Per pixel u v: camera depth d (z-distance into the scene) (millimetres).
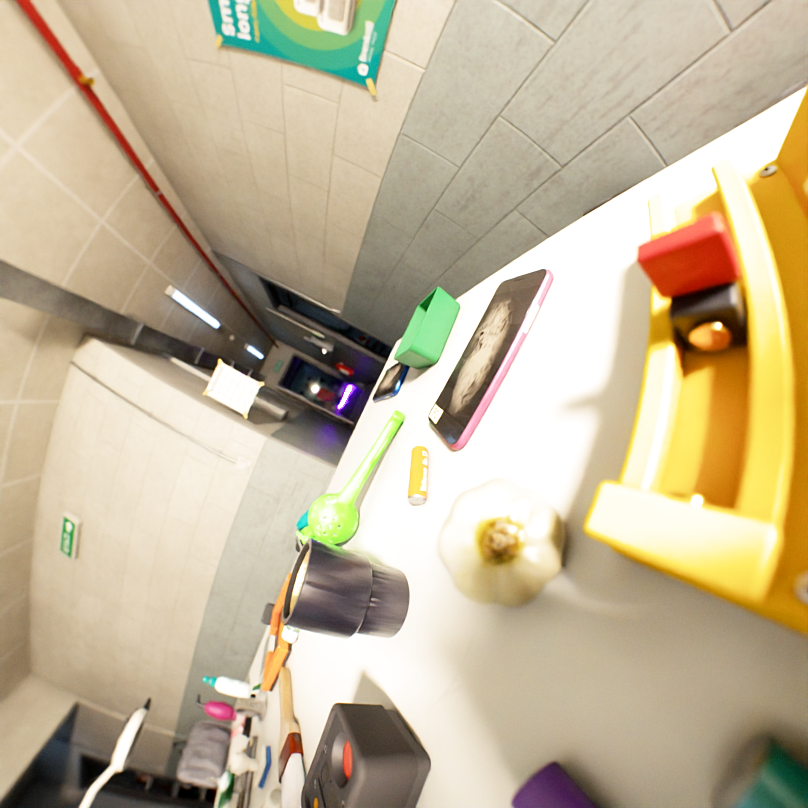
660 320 60
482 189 711
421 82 432
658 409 53
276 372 6390
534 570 71
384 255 1324
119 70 376
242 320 3810
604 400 96
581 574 71
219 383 1403
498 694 65
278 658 277
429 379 312
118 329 1251
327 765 63
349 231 1226
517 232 816
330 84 487
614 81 251
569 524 86
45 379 870
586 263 136
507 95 393
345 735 71
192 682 1183
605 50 208
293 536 1521
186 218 1544
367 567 149
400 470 265
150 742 921
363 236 1228
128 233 1093
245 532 1430
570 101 339
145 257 1357
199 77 459
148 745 905
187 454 1337
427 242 1092
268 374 6379
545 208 665
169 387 1306
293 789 86
